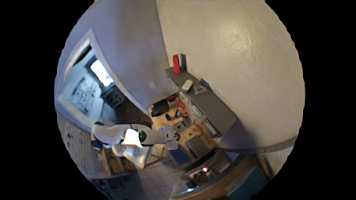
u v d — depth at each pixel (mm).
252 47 100
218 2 68
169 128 494
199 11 149
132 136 778
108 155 652
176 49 494
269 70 80
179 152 664
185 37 330
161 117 980
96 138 159
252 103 178
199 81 451
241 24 81
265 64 86
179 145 720
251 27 61
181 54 476
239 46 137
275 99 78
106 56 354
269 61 69
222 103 335
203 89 385
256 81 138
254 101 167
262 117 138
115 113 2076
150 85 872
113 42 324
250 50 111
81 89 971
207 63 315
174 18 278
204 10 131
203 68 362
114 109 2204
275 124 73
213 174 365
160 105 865
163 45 624
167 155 1245
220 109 317
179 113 919
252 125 192
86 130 431
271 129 89
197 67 404
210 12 124
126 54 478
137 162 541
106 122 1072
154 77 836
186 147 699
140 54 563
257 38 68
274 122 79
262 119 138
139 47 510
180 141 754
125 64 533
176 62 457
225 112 302
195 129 826
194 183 343
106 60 374
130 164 911
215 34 183
